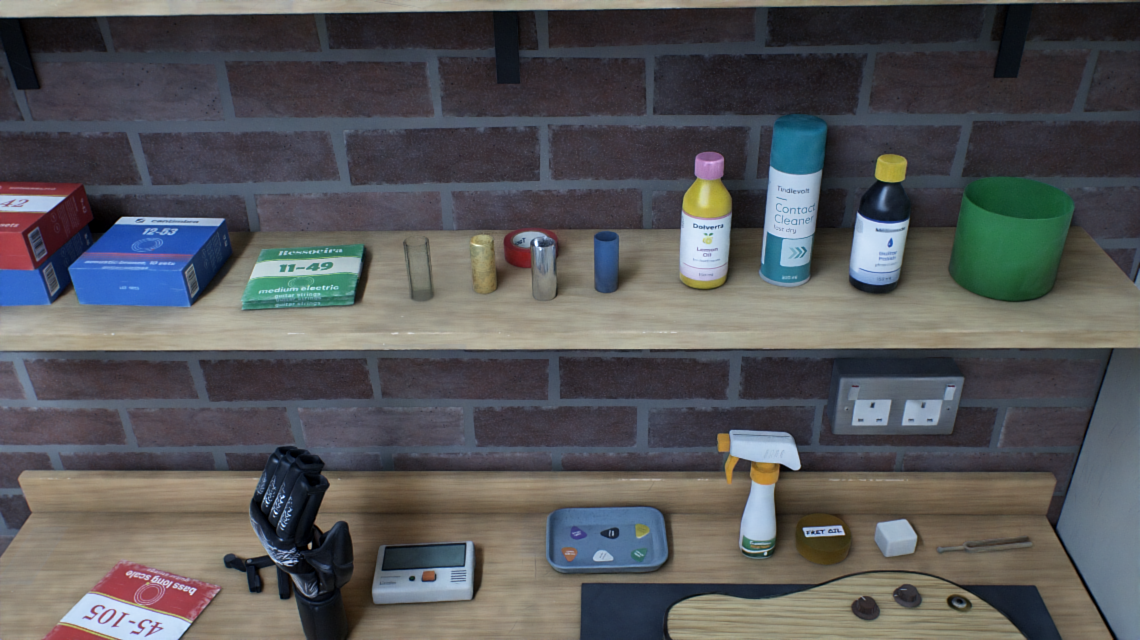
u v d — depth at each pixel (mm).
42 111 1067
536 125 1064
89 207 1062
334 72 1038
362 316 968
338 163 1093
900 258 967
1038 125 1047
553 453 1302
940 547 1228
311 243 1103
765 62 1019
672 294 992
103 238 1031
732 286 1003
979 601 1097
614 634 1126
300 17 1007
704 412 1256
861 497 1272
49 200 1013
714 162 935
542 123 1062
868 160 1073
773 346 938
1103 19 986
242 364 1236
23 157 1096
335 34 1015
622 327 941
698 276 987
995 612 1084
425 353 1223
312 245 1099
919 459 1287
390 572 1183
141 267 975
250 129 1075
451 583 1167
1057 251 945
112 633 1140
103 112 1066
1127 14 983
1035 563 1211
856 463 1293
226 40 1022
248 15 1008
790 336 931
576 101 1045
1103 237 1112
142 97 1056
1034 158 1066
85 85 1051
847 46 1010
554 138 1068
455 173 1092
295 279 1004
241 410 1276
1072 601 1159
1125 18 985
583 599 1171
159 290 982
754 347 939
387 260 1065
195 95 1054
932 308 959
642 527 1271
